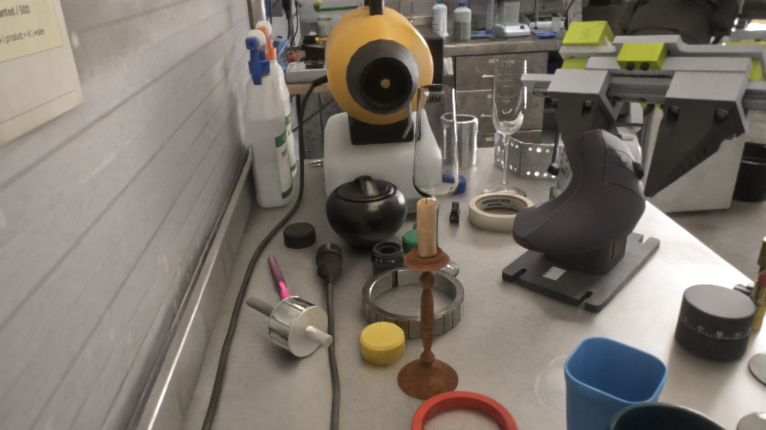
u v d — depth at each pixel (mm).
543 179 1027
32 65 356
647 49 390
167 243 603
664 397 522
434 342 610
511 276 709
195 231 716
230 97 1007
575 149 371
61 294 377
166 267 595
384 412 519
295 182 1064
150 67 588
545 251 372
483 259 770
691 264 736
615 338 604
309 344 596
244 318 665
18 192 336
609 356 448
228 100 987
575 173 382
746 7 399
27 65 351
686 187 2770
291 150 1062
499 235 833
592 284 683
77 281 400
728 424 490
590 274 704
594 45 432
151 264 551
